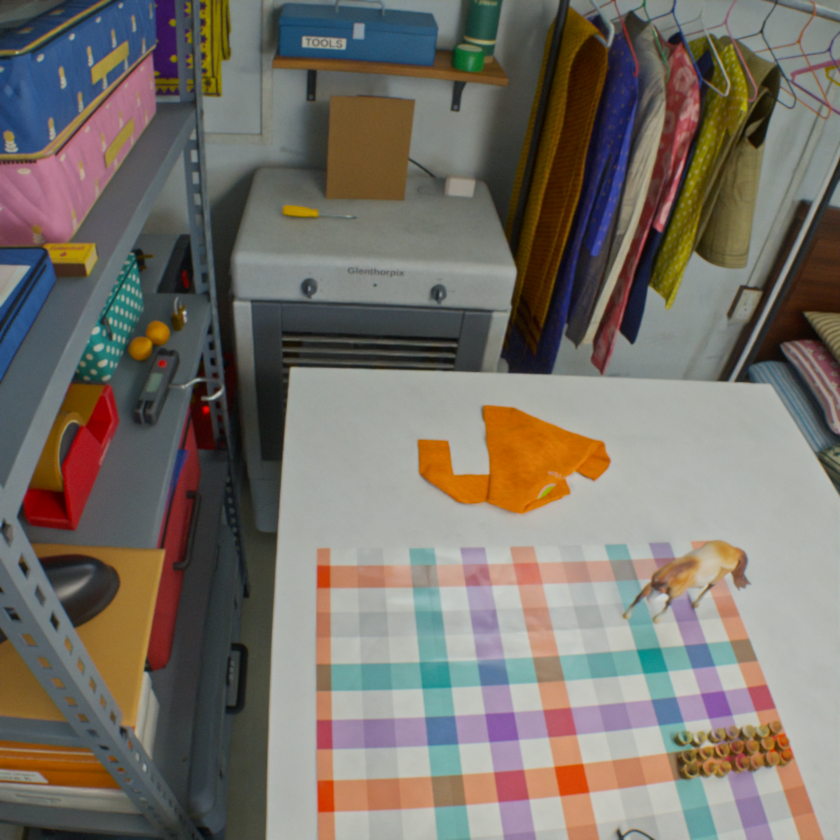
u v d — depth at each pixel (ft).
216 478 4.596
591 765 2.576
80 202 2.122
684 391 4.431
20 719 2.030
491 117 5.335
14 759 2.397
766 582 3.350
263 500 5.881
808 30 4.893
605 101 4.154
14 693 2.089
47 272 1.830
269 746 2.489
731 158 4.591
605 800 2.473
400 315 4.679
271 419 5.233
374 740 2.563
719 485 3.830
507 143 5.504
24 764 2.430
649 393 4.365
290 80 4.971
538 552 3.338
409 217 4.866
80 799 2.804
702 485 3.814
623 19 4.315
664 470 3.866
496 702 2.742
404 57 4.459
